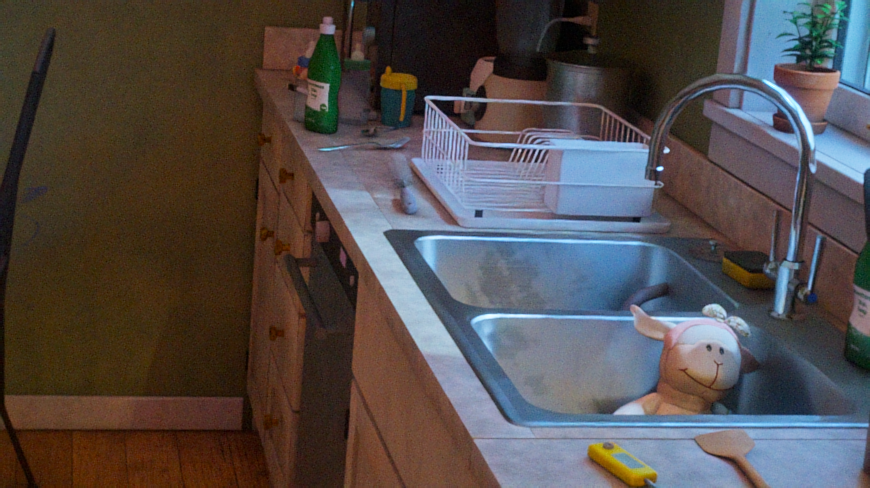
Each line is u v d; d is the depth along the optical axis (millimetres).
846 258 2395
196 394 4260
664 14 3204
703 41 3005
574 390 2336
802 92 2626
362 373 2666
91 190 4072
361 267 2556
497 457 1805
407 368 2328
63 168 4045
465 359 2108
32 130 4007
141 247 4133
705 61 2993
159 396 4241
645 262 2739
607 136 3209
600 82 3173
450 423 1956
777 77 2646
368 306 2631
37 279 4103
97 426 4216
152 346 4204
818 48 2644
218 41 4038
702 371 2231
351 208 2806
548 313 2317
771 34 2796
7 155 4011
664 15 3204
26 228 4065
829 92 2639
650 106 3266
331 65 3338
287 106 3626
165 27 4005
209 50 4040
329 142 3302
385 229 2692
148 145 4071
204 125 4085
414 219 2769
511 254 2696
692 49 3056
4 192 3301
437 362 2088
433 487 2149
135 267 4143
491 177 3102
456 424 1927
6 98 3975
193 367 4239
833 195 2445
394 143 3308
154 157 4081
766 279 2522
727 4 2845
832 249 2439
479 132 3136
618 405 2354
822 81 2617
